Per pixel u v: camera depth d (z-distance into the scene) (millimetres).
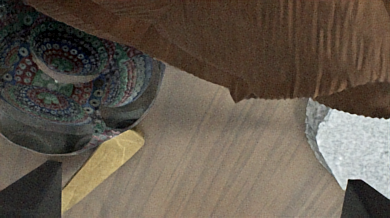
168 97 422
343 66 279
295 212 465
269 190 456
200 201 471
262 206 466
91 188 456
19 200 108
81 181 453
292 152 435
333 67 280
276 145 433
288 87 301
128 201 480
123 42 336
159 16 299
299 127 422
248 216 473
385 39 260
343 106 316
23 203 107
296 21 263
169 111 428
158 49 324
